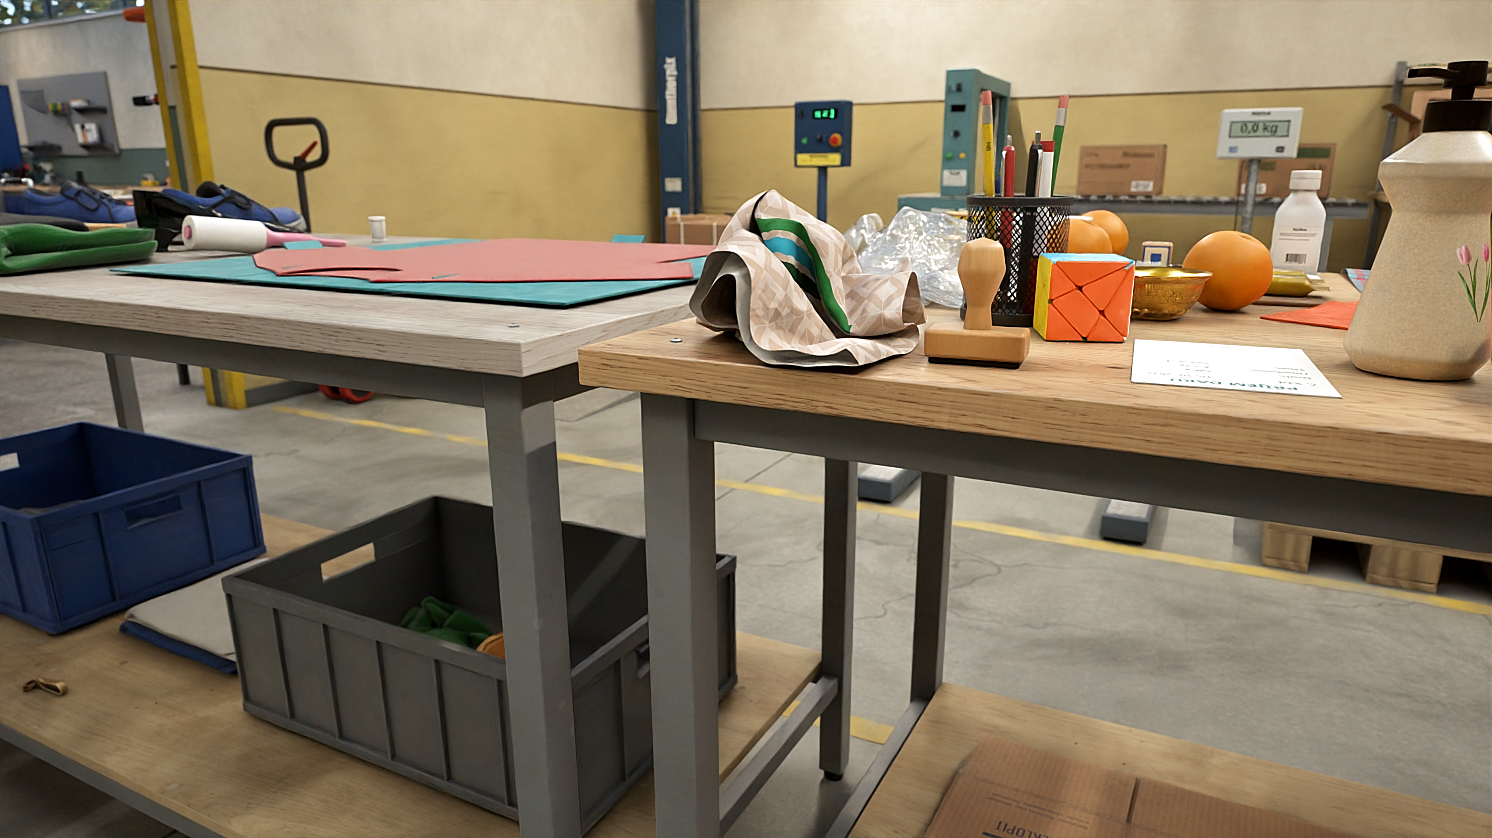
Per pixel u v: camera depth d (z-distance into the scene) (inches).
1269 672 73.70
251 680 52.10
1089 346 25.21
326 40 163.20
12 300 38.51
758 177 247.59
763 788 60.08
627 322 30.71
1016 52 210.84
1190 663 75.13
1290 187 40.80
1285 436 17.84
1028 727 51.71
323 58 163.12
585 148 230.35
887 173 231.28
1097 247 35.35
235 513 72.37
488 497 114.24
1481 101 19.76
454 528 63.25
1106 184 187.21
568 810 33.16
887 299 24.70
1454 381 20.92
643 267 41.64
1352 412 18.24
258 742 50.46
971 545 99.14
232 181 151.21
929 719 52.51
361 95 171.01
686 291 37.10
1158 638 79.20
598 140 234.52
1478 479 16.56
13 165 405.08
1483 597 86.44
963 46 215.79
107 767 48.31
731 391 23.36
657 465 26.47
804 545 99.29
